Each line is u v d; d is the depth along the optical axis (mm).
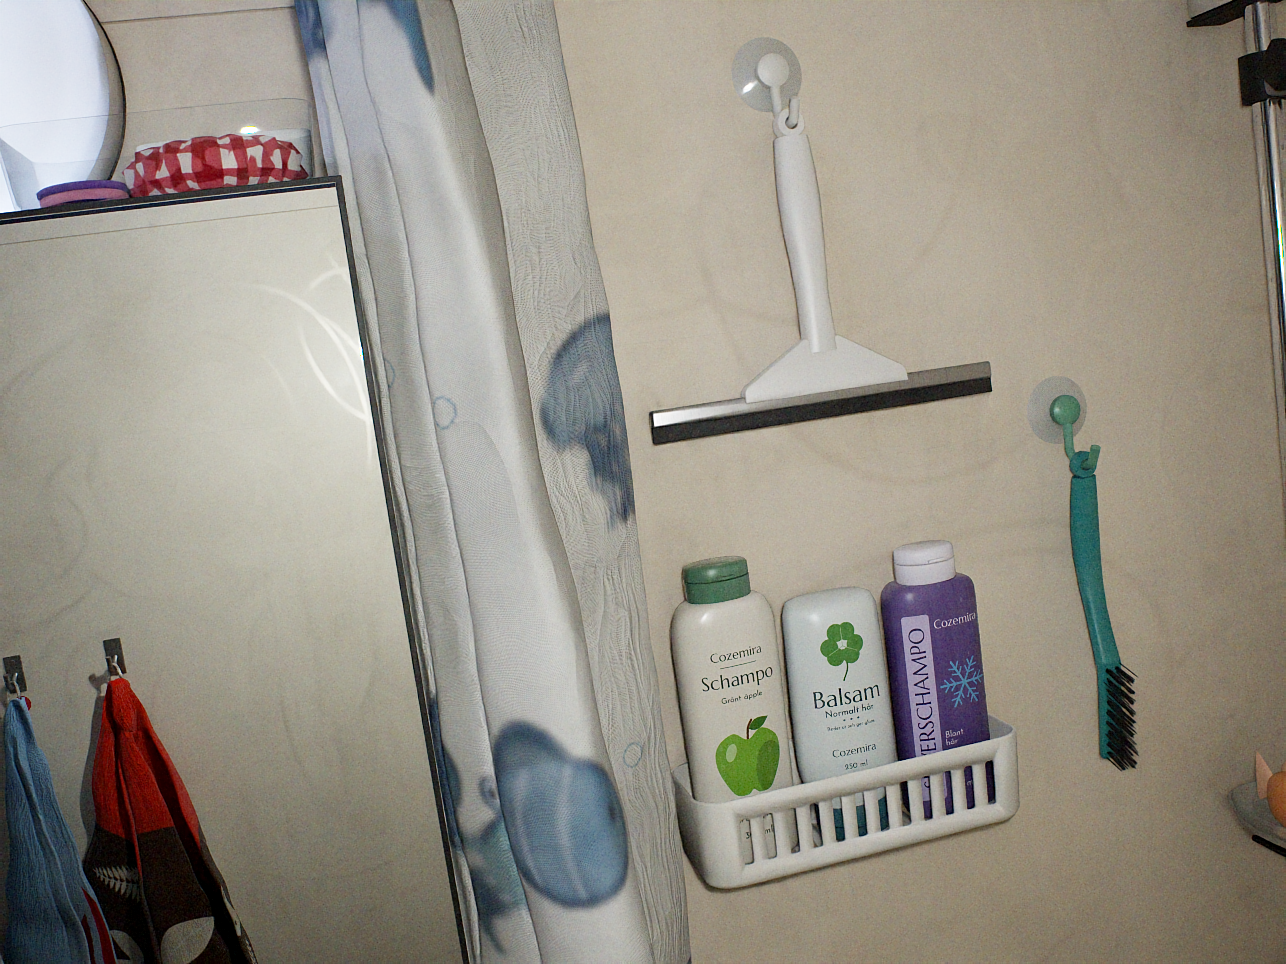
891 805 790
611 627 694
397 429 627
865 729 805
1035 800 928
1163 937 969
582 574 677
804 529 864
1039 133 884
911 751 824
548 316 671
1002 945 932
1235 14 879
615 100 807
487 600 595
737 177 831
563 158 681
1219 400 940
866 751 806
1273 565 965
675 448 836
